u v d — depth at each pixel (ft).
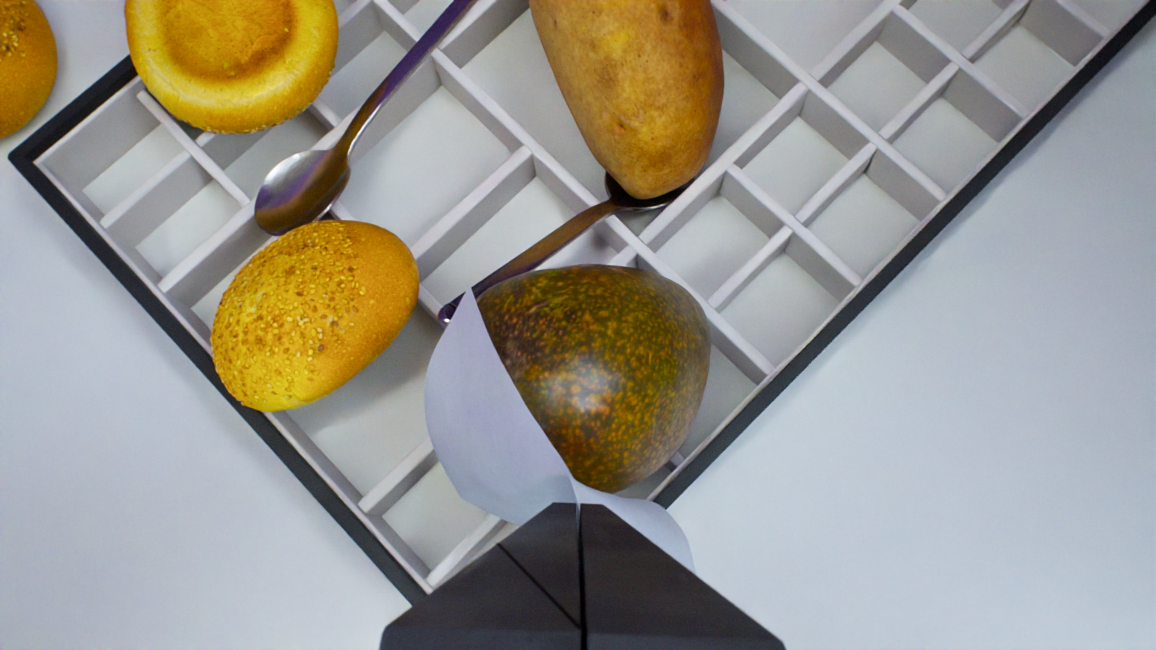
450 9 1.227
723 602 0.459
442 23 1.219
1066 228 1.261
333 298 1.002
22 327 1.273
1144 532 1.172
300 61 1.119
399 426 1.192
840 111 1.190
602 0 1.065
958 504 1.186
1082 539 1.172
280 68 1.110
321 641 1.171
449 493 1.172
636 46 1.059
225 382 1.046
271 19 1.122
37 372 1.258
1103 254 1.252
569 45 1.100
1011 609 1.156
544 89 1.290
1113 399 1.209
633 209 1.179
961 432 1.205
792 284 1.219
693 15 1.080
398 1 1.291
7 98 1.272
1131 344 1.224
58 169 1.219
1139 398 1.208
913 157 1.252
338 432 1.193
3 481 1.227
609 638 0.404
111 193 1.274
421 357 1.211
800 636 1.156
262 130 1.159
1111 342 1.225
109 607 1.188
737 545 1.182
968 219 1.268
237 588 1.188
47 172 1.183
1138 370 1.216
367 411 1.198
